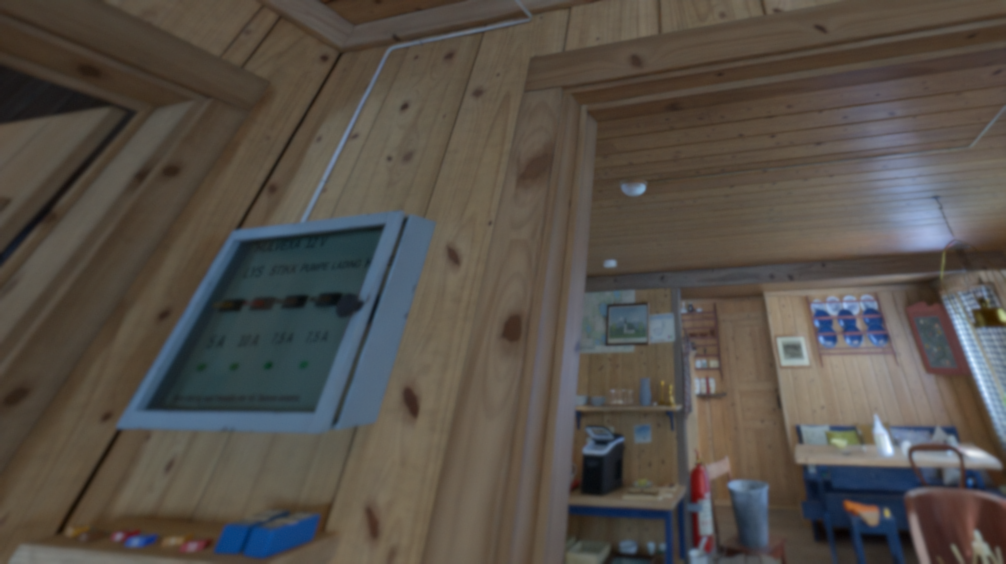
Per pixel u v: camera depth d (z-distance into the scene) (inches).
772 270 153.28
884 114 52.95
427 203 23.80
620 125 53.72
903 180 75.44
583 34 28.74
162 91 24.44
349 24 35.43
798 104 50.20
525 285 18.83
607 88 25.41
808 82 25.41
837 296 228.12
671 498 115.14
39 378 17.99
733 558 110.36
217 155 25.31
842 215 95.84
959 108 52.07
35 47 20.74
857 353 209.26
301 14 31.70
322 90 32.58
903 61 23.00
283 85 30.21
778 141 59.31
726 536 174.84
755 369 237.37
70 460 18.68
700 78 24.72
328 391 16.21
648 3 29.08
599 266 148.28
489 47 30.51
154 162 23.08
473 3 33.18
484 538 14.06
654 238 111.56
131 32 22.78
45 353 18.26
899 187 79.01
